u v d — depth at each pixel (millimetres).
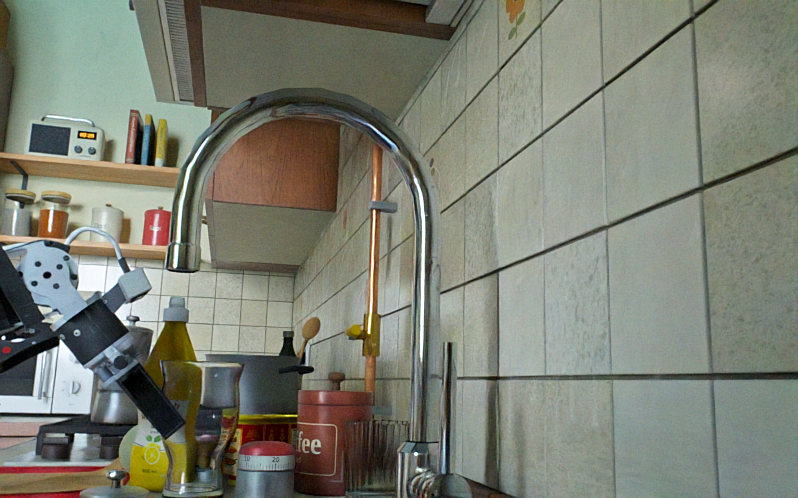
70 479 858
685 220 398
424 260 568
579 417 501
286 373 1469
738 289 353
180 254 522
